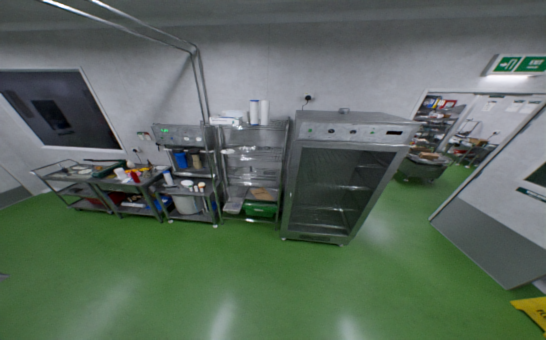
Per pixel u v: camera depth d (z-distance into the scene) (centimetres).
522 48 124.8
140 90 179.6
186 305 146.2
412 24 124.5
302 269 176.5
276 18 131.3
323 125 116.3
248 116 167.9
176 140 186.6
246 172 228.1
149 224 231.8
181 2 112.8
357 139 119.2
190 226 229.4
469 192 193.8
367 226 233.0
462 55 131.2
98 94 188.3
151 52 157.0
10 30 160.8
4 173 254.7
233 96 171.2
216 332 130.3
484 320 139.0
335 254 193.0
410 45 131.5
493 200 172.7
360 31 130.4
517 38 122.0
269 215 221.0
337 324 135.6
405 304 148.7
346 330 132.3
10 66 181.2
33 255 187.6
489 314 142.8
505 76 135.4
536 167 145.8
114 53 161.4
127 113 197.8
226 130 194.7
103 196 212.6
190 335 128.6
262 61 150.1
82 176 216.7
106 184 193.1
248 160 215.9
